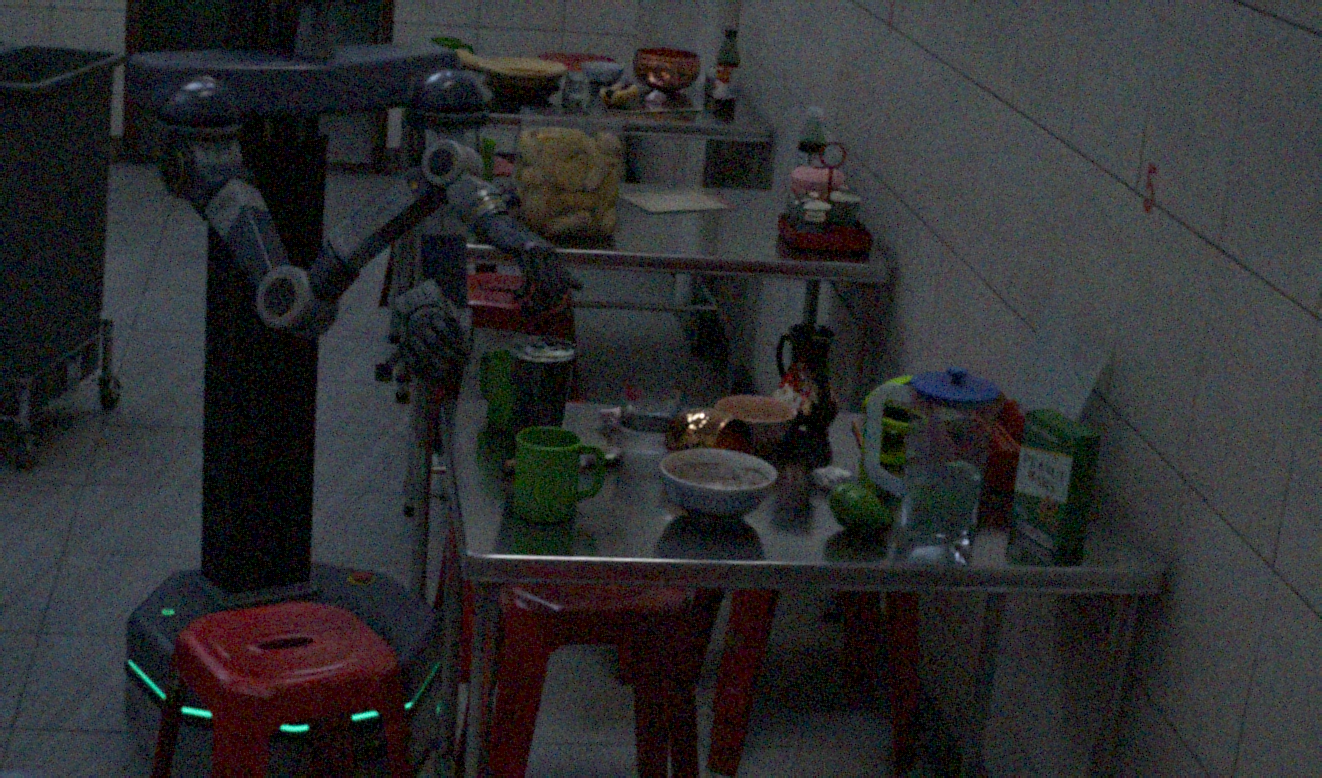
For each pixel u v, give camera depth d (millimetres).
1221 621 2657
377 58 3394
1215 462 2697
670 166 7074
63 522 4614
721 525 2823
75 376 5042
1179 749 2767
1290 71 2508
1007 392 3543
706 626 4055
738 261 4159
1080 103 3235
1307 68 2462
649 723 3691
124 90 7798
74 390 5092
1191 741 2729
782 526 2837
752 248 4239
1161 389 2885
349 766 3363
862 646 4114
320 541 4640
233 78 3264
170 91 3232
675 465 2881
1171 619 2817
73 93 4809
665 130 5396
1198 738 2708
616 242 4195
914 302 4122
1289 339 2495
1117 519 2961
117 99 7804
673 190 4668
